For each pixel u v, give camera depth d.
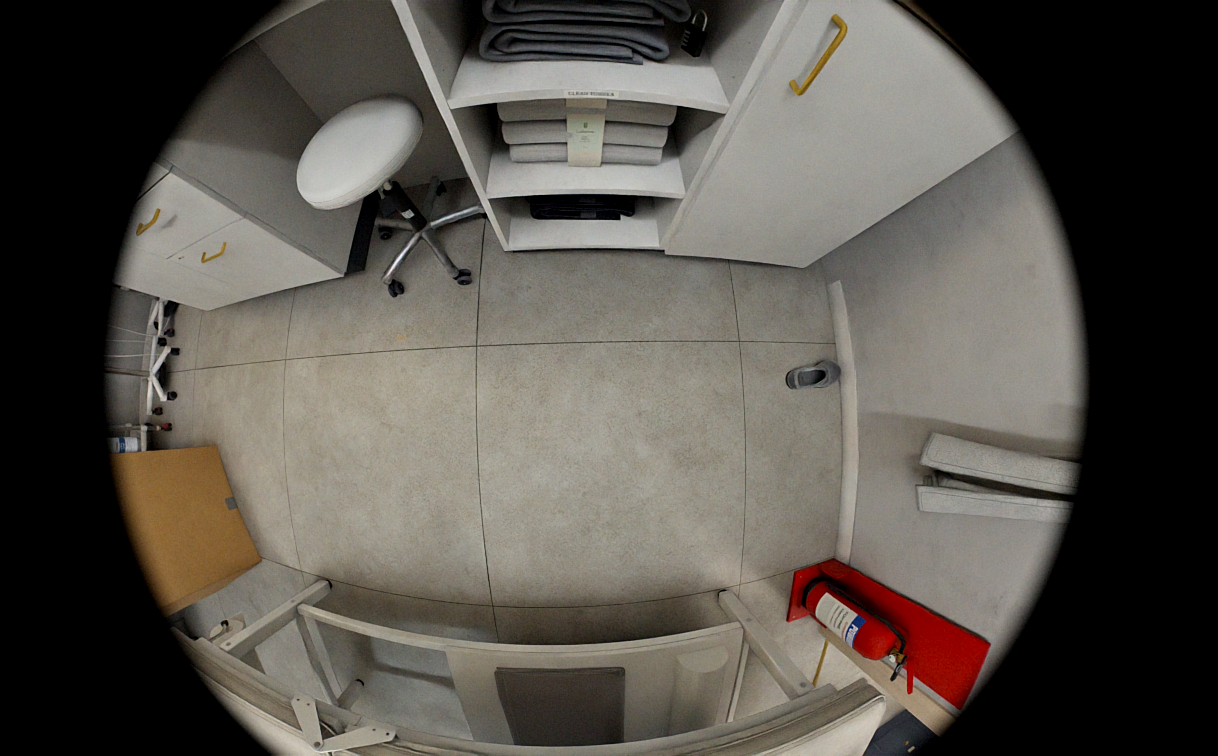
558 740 0.552
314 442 0.809
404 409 0.845
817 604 0.749
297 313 0.843
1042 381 0.252
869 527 0.749
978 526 0.372
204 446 0.747
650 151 0.527
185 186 0.216
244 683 0.219
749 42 0.244
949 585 0.407
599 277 0.919
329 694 0.537
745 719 0.354
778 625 0.847
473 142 0.446
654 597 0.837
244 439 0.778
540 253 0.915
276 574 0.734
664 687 0.609
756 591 0.856
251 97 0.272
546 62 0.327
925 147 0.275
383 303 0.869
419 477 0.829
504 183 0.553
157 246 0.287
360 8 0.263
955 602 0.371
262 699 0.212
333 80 0.405
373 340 0.857
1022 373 0.300
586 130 0.465
